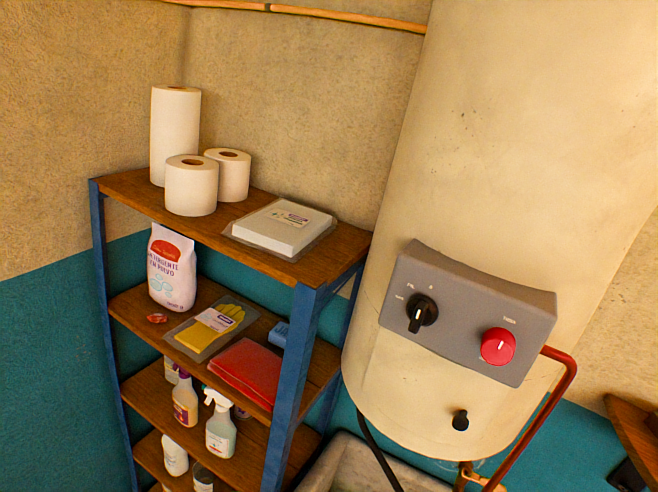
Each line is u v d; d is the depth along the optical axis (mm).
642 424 641
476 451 506
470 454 508
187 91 792
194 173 717
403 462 1008
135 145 950
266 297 1088
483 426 474
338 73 787
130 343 1181
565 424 755
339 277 689
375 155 799
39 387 915
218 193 841
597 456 743
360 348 568
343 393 1049
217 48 918
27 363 864
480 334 385
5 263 744
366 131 794
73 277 915
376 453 710
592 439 736
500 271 392
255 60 875
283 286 1043
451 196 403
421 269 396
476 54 357
